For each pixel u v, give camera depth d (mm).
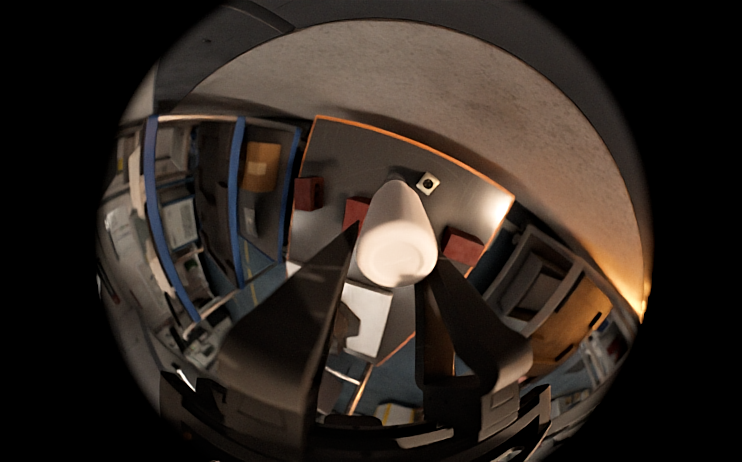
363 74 153
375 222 53
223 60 57
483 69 67
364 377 569
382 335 505
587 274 171
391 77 145
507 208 272
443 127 262
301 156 902
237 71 120
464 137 259
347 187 361
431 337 63
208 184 532
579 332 228
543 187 218
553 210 284
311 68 148
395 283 60
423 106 205
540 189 240
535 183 234
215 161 461
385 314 437
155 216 185
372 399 2129
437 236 339
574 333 240
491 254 769
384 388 1736
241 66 107
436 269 63
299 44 84
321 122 321
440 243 342
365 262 56
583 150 52
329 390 1183
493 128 159
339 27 60
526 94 61
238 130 375
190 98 168
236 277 658
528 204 457
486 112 132
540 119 75
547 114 62
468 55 60
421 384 54
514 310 583
